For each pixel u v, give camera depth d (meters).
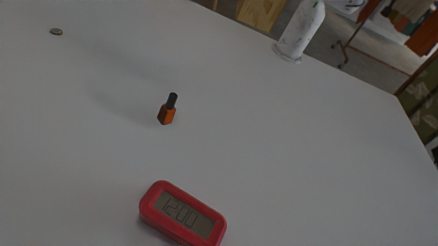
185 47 0.864
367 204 0.689
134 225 0.445
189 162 0.570
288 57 1.075
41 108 0.526
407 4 3.062
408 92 1.761
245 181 0.592
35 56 0.608
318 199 0.637
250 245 0.497
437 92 1.573
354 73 3.357
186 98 0.702
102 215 0.437
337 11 5.056
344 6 0.936
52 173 0.452
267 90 0.874
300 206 0.603
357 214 0.652
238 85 0.832
